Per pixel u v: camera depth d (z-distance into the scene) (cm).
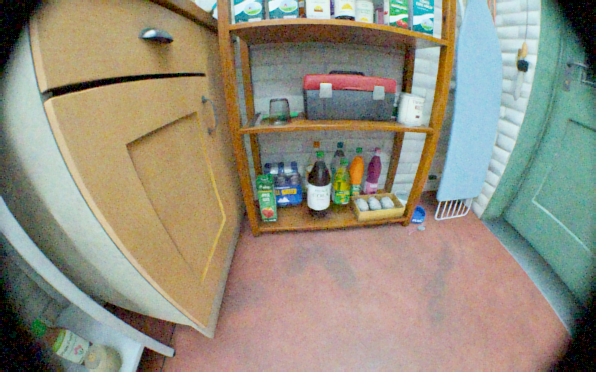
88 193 14.6
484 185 81.5
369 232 86.3
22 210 15.8
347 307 55.6
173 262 30.8
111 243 19.0
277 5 40.6
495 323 36.9
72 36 8.6
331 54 71.6
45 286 22.4
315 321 52.1
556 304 28.6
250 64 71.3
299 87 79.5
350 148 96.5
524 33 35.9
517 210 70.9
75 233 18.4
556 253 41.7
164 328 45.2
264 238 85.5
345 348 43.5
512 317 35.5
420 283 59.5
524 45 37.2
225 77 49.7
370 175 94.7
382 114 65.0
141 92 22.9
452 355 33.9
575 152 33.7
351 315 52.9
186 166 40.0
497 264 57.3
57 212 15.9
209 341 44.4
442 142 95.1
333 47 70.1
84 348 19.2
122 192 20.3
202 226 46.4
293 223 85.7
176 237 34.1
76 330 23.4
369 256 74.1
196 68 40.2
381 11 47.3
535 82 40.2
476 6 42.2
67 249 21.4
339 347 44.0
